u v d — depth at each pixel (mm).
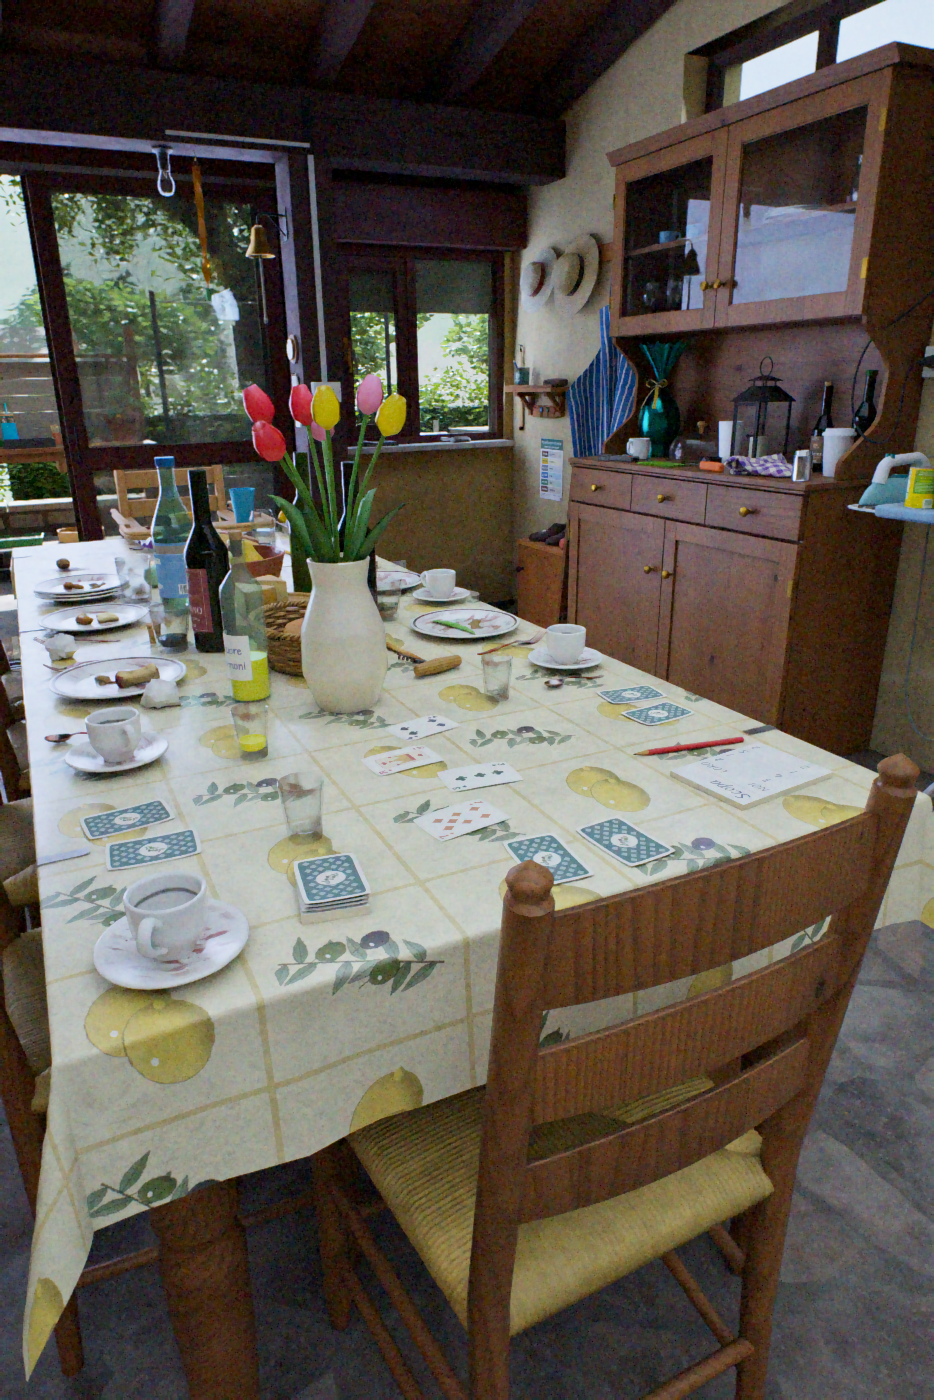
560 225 4025
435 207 4048
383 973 687
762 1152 866
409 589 1930
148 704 1238
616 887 779
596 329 3915
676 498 2966
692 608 2998
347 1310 1157
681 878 578
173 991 655
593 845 851
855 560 2652
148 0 3016
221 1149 664
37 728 1173
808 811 908
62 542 5962
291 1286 1226
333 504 1120
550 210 4075
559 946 556
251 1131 669
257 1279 1237
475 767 1023
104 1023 623
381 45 3426
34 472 7166
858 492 2570
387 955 692
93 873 817
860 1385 1090
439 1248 791
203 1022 630
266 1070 662
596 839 860
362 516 1207
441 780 996
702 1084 964
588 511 3440
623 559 3302
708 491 2822
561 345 4177
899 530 2697
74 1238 605
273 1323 1179
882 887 700
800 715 2756
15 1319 1188
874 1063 1606
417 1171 864
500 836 871
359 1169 1411
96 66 3068
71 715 1218
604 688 1285
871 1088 1549
